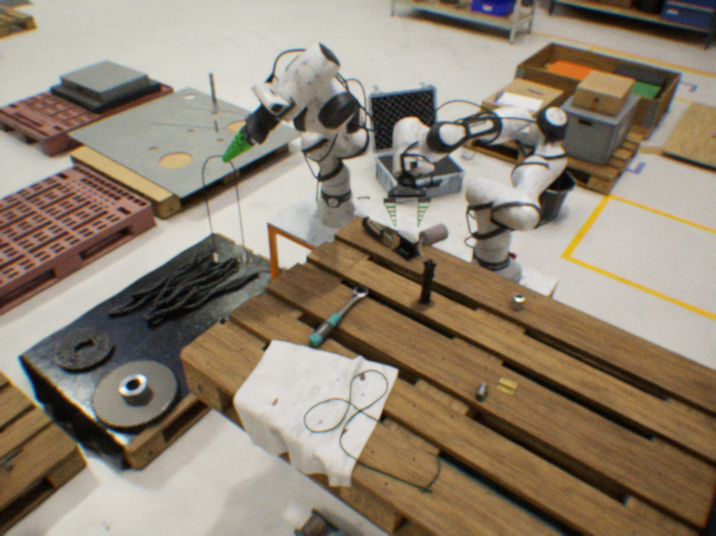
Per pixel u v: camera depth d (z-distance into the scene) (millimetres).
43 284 3083
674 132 4590
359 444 1266
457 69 5704
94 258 3274
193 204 3746
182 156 3940
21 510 2106
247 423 1377
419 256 1789
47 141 4120
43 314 2939
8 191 3837
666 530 1122
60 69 5552
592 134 3870
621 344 1514
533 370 1444
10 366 2667
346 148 2002
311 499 2196
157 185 3645
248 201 3788
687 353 2811
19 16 6426
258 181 3984
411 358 1465
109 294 3067
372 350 1507
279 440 1335
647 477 1213
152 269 3234
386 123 3941
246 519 2128
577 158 4028
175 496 2192
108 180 3661
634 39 6608
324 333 1495
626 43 6484
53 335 2631
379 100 3878
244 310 1589
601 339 1527
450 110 4947
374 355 1632
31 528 2076
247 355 1462
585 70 4895
